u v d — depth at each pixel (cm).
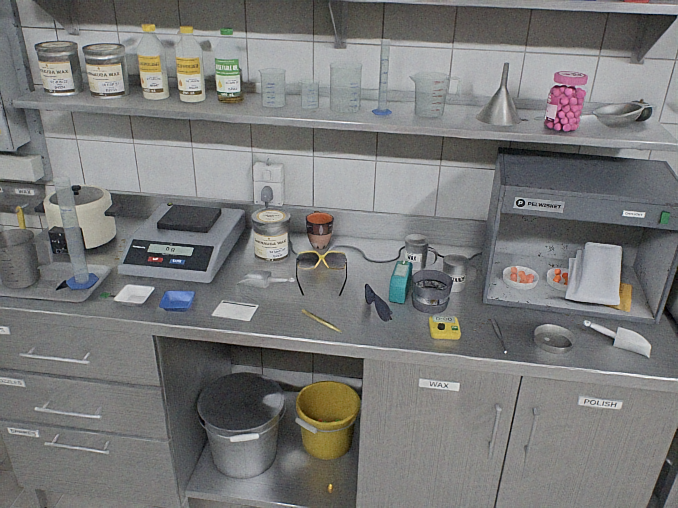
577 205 154.7
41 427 189.9
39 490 210.9
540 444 164.3
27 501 221.2
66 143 209.4
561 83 156.6
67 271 184.6
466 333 162.0
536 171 164.9
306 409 222.4
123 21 187.0
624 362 152.9
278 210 193.7
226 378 213.3
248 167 203.8
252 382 211.8
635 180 160.8
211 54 187.9
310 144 196.9
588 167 168.4
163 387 177.2
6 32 190.9
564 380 153.5
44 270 184.8
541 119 170.3
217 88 177.4
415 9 173.5
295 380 244.1
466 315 169.2
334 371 239.1
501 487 173.7
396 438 170.7
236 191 208.6
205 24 183.9
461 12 172.1
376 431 170.6
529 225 190.1
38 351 174.9
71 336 170.4
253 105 177.8
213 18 182.7
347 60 182.8
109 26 188.4
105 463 193.5
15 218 227.0
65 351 173.4
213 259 180.5
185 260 180.4
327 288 179.8
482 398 159.8
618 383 150.8
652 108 175.5
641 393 151.9
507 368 153.5
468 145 189.6
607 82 175.2
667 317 188.5
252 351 240.3
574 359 153.5
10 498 222.2
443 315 169.0
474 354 154.3
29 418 188.7
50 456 195.7
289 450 218.3
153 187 212.5
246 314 167.0
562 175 162.8
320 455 213.9
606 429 158.7
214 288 178.4
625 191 154.2
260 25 181.7
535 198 156.0
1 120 193.1
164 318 164.9
